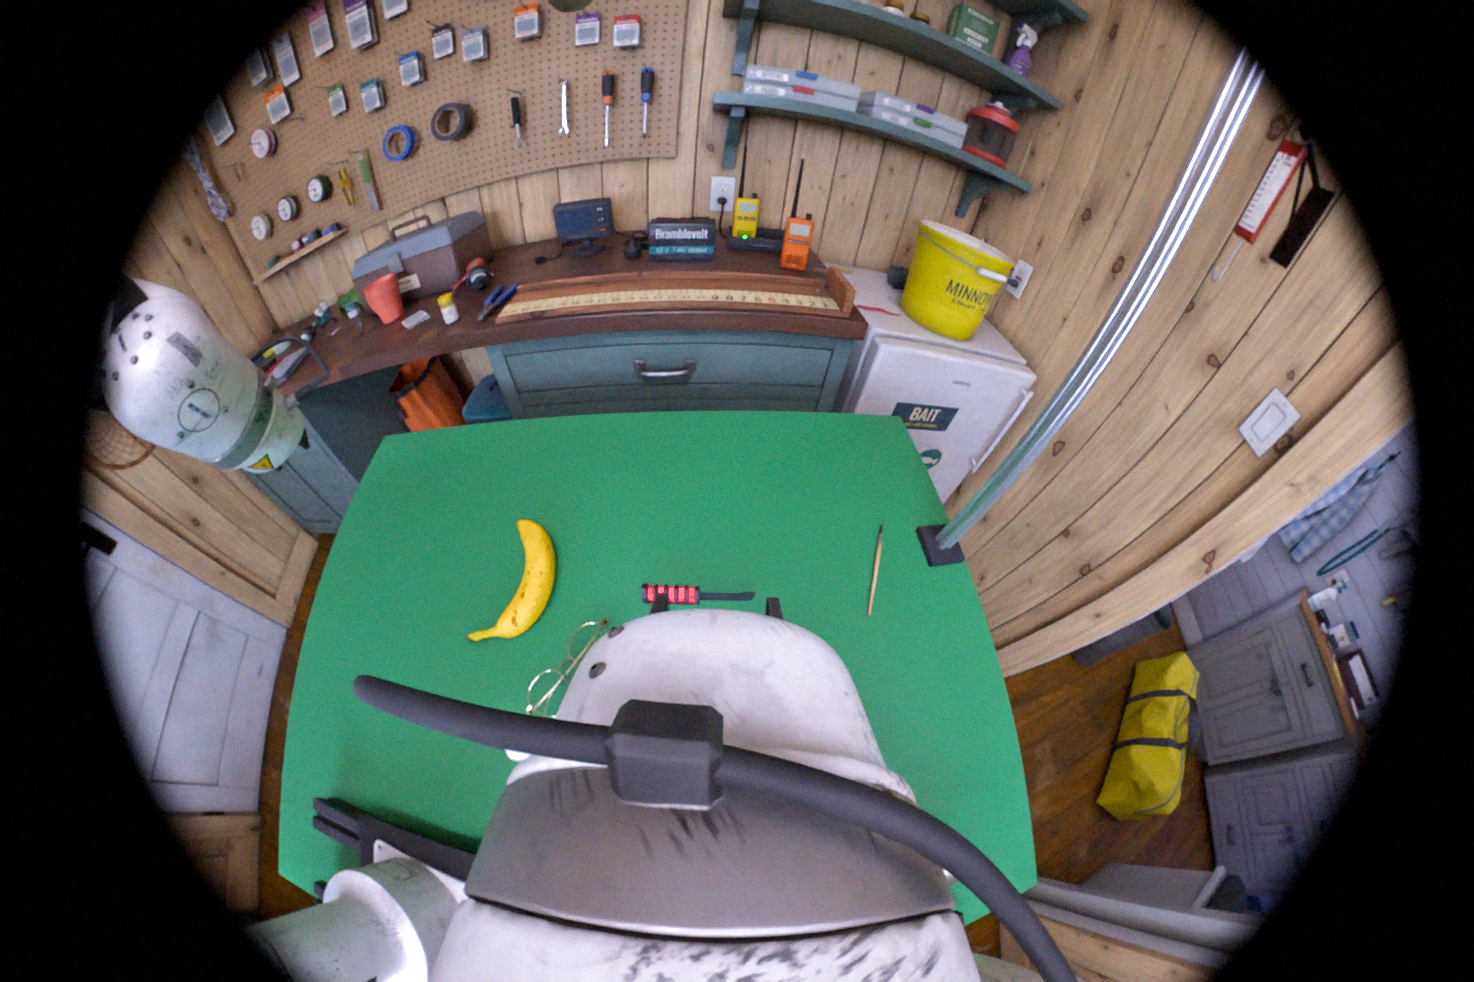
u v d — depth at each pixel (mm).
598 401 742
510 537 417
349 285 704
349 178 404
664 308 580
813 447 562
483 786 241
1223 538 300
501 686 311
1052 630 748
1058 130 431
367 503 405
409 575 359
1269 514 205
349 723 222
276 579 725
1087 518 678
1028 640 832
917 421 904
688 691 60
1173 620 1251
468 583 372
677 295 592
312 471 700
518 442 511
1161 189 266
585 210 667
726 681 64
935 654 386
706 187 833
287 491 731
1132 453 536
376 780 197
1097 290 544
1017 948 375
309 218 414
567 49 385
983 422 922
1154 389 455
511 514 437
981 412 888
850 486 524
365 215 533
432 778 226
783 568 438
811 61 508
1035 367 816
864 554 460
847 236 991
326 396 609
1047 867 607
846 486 523
